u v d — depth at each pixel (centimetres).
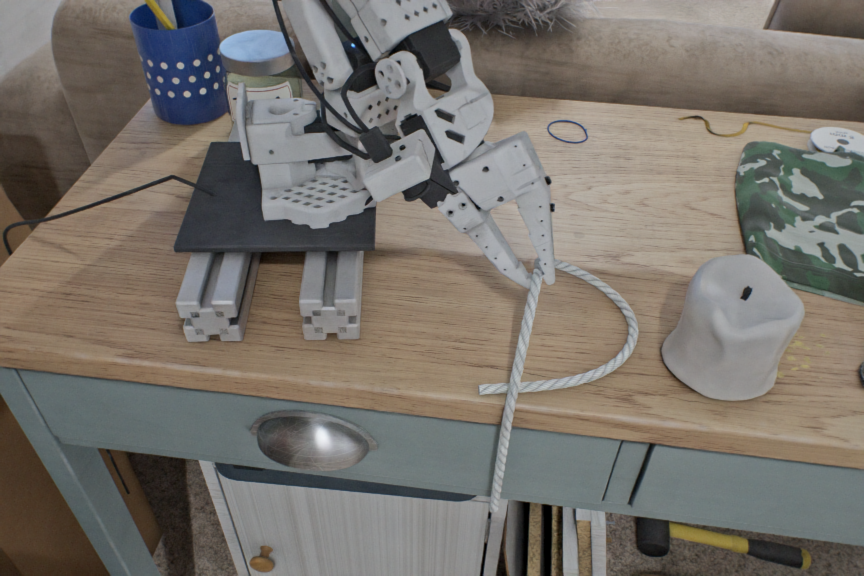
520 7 79.8
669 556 120.2
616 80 80.8
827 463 47.9
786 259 59.1
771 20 91.4
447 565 92.8
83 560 97.1
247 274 55.1
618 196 66.5
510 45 81.9
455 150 43.8
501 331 53.4
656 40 80.7
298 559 97.2
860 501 53.5
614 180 68.4
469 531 86.4
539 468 56.1
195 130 73.6
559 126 75.6
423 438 55.5
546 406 48.3
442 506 83.4
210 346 51.7
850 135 73.3
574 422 48.6
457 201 45.5
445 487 60.6
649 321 54.5
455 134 44.3
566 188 67.3
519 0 79.5
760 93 79.6
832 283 57.2
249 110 53.2
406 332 53.1
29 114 98.4
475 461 56.6
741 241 61.9
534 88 82.4
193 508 125.0
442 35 44.5
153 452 62.9
